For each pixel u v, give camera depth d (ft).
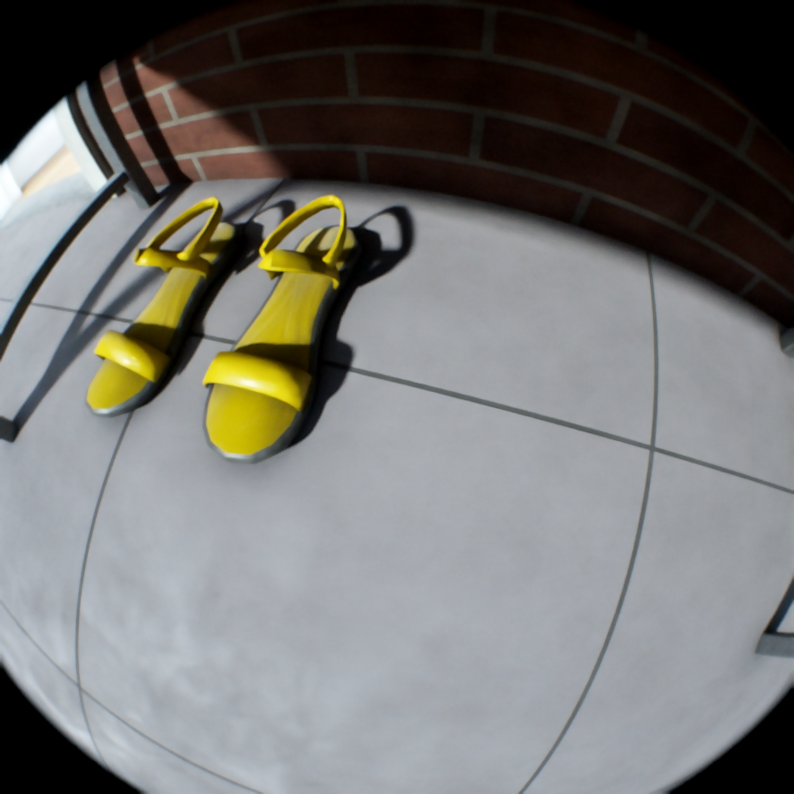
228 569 0.740
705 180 0.647
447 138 0.873
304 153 1.028
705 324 0.937
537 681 0.645
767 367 0.890
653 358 0.895
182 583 0.724
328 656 0.677
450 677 0.658
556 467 0.806
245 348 0.848
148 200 1.138
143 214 1.161
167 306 0.896
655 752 0.501
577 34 0.368
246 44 0.528
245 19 0.397
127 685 0.607
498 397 0.862
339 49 0.583
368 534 0.767
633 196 0.845
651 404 0.851
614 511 0.769
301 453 0.826
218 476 0.809
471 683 0.651
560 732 0.585
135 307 0.984
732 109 0.320
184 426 0.850
